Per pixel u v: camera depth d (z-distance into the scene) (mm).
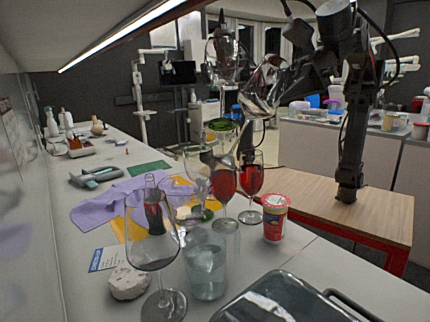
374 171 1658
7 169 308
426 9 4198
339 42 439
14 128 475
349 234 679
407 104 4757
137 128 3823
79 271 500
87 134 1827
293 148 2185
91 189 884
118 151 1345
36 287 273
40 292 285
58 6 384
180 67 3585
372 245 644
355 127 698
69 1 365
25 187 411
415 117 2725
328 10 421
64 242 594
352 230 668
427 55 4397
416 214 1503
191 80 3756
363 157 1697
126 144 1483
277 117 5987
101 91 3359
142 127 3541
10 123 439
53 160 1243
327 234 1916
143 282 434
